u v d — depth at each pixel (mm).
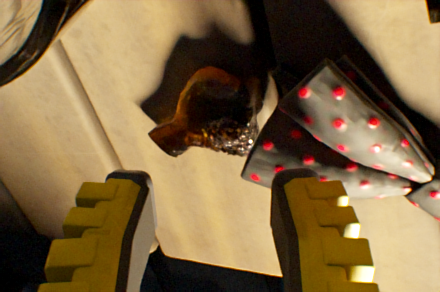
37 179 290
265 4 172
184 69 201
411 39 162
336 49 173
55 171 279
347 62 161
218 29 184
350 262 136
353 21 164
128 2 191
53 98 241
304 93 155
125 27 199
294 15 170
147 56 204
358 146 162
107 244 143
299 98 157
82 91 239
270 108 202
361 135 159
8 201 320
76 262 138
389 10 158
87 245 142
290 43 177
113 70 215
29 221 333
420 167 171
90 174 269
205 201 249
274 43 180
